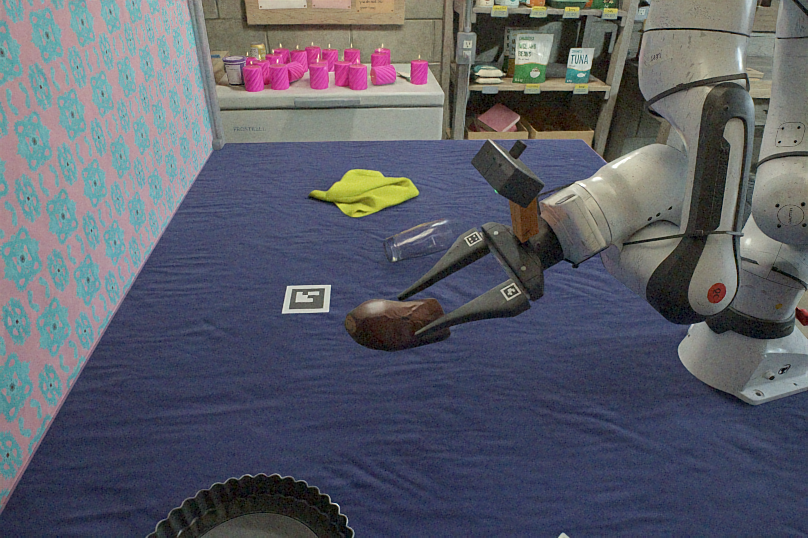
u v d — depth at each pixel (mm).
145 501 631
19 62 680
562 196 584
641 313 967
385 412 760
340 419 748
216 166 1503
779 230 611
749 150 514
